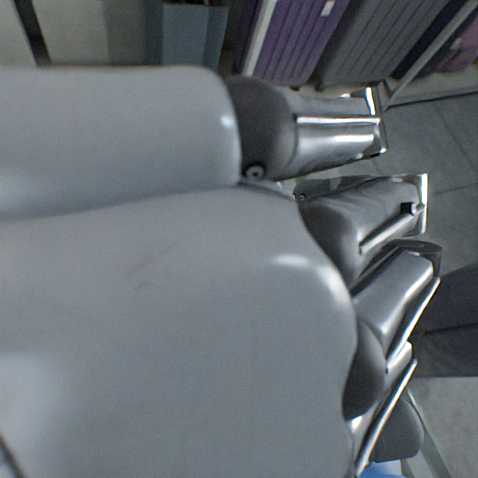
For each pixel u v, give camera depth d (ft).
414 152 6.592
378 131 0.281
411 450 0.345
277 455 0.166
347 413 0.193
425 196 0.329
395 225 0.243
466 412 4.825
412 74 6.054
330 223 0.175
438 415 4.708
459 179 6.587
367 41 5.328
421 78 6.914
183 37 4.632
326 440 0.180
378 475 0.923
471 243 6.041
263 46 4.723
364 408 0.195
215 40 4.824
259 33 4.209
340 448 0.189
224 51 5.880
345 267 0.175
